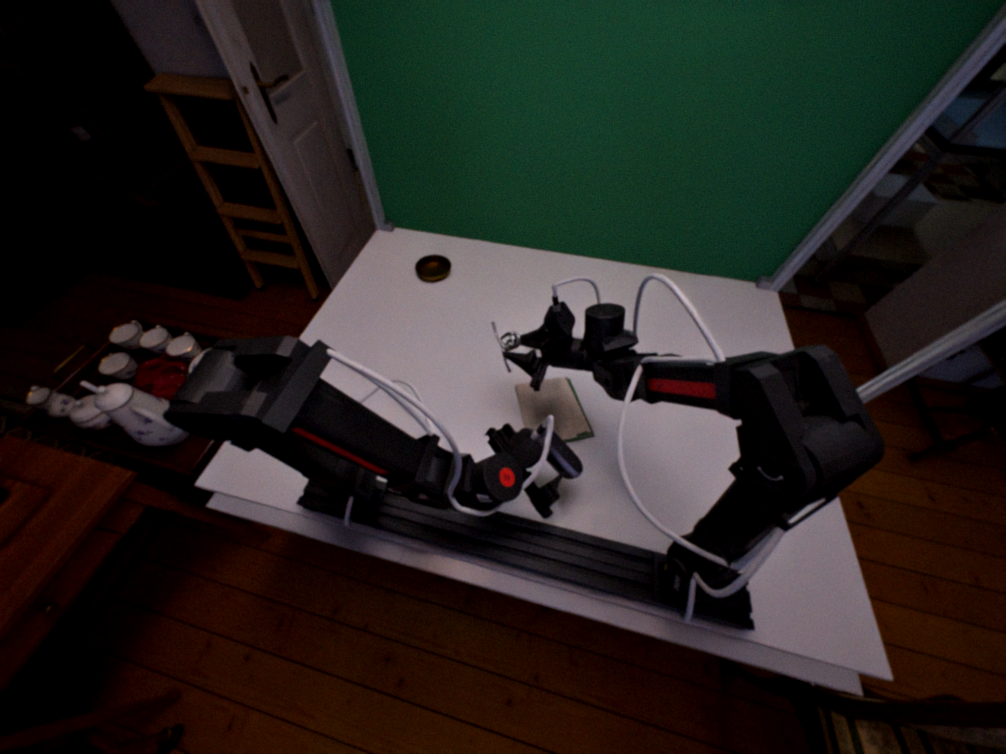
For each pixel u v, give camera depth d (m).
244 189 1.856
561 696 1.167
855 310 2.155
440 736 1.114
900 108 0.677
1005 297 1.441
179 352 1.115
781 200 0.850
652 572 0.582
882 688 1.178
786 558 0.631
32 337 2.034
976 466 1.605
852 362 1.934
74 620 1.276
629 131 0.812
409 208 1.116
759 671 1.203
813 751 0.855
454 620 1.283
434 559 0.632
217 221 1.922
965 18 0.577
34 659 1.214
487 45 0.749
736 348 0.898
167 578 1.357
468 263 1.085
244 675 1.197
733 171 0.826
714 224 0.932
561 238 1.073
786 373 0.310
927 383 1.838
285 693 1.171
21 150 1.694
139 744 0.962
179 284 2.285
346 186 2.047
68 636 1.250
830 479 0.277
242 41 1.259
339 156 1.938
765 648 0.562
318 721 1.134
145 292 2.243
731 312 0.969
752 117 0.740
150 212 1.752
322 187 1.835
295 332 2.055
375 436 0.383
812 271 2.356
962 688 1.178
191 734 1.117
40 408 0.950
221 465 0.726
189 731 1.121
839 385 0.295
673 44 0.681
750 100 0.720
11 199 2.309
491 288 1.022
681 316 0.961
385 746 1.102
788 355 0.307
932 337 1.680
